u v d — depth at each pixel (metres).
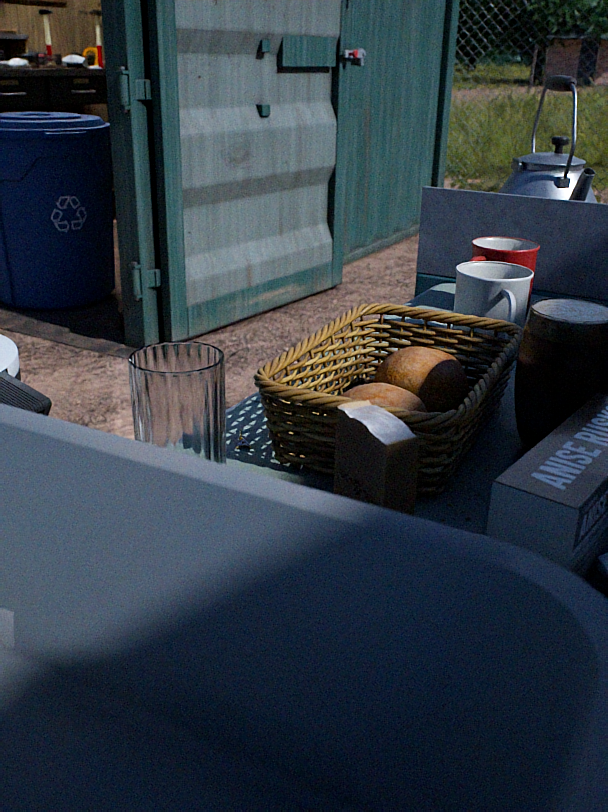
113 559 0.357
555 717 0.251
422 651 0.295
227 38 2.796
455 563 0.282
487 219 1.184
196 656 0.346
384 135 4.362
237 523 0.322
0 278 3.329
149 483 0.339
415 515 0.563
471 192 1.183
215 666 0.342
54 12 4.870
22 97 4.337
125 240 2.792
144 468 0.339
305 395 0.570
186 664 0.349
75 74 4.595
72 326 3.156
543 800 0.243
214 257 3.044
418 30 4.394
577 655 0.246
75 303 3.355
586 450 0.492
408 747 0.306
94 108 5.629
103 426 2.332
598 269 1.130
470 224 1.200
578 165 1.230
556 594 0.260
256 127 3.018
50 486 0.367
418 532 0.292
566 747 0.236
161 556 0.344
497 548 0.284
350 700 0.314
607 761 0.198
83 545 0.364
